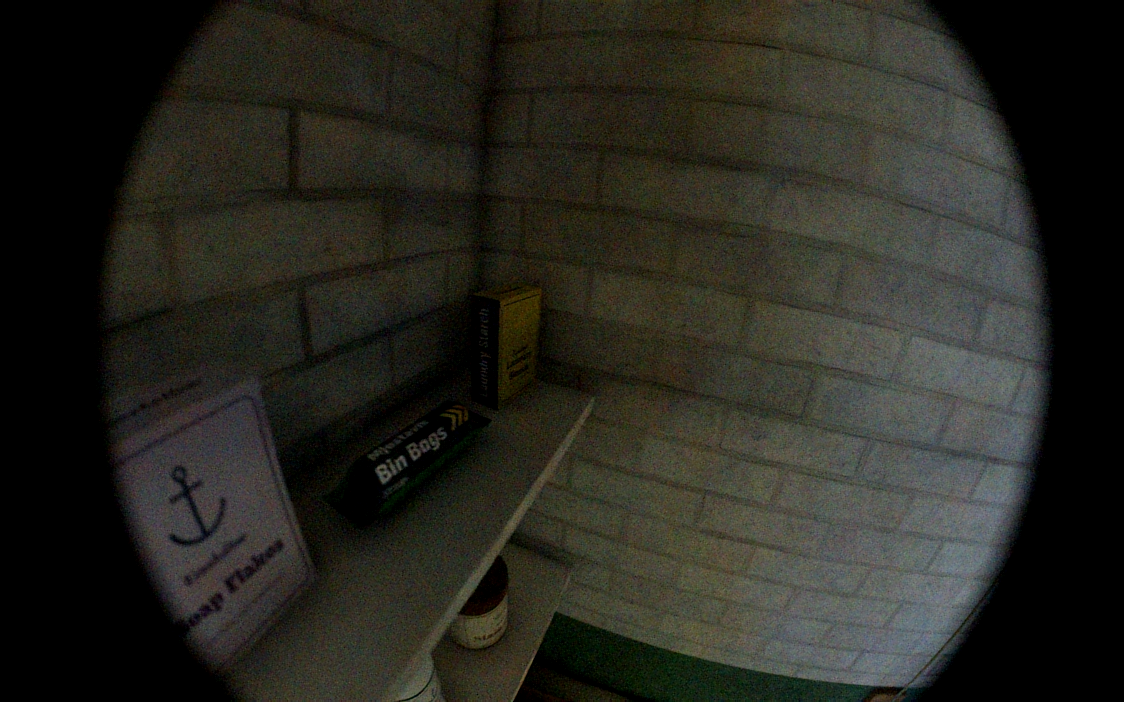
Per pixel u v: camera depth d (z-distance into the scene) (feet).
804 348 1.480
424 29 1.166
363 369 1.290
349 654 0.594
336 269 1.099
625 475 1.960
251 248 0.807
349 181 1.069
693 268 1.563
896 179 1.165
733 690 2.174
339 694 0.512
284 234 0.895
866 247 1.283
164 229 0.574
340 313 1.148
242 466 0.543
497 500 1.103
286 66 0.750
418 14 1.114
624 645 2.374
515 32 1.523
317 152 0.930
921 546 1.459
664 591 2.099
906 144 1.111
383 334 1.361
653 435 1.840
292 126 0.829
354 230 1.136
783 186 1.346
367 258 1.216
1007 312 1.078
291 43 0.737
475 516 1.030
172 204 0.579
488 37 1.529
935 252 1.170
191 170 0.602
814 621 1.798
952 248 1.135
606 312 1.754
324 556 0.801
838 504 1.587
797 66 1.189
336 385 1.177
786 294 1.453
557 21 1.449
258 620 0.556
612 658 2.467
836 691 1.878
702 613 2.053
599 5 1.371
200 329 0.704
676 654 2.235
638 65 1.402
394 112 1.165
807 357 1.485
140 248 0.527
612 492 2.019
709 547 1.904
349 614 0.678
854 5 1.020
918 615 1.538
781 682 2.011
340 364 1.182
